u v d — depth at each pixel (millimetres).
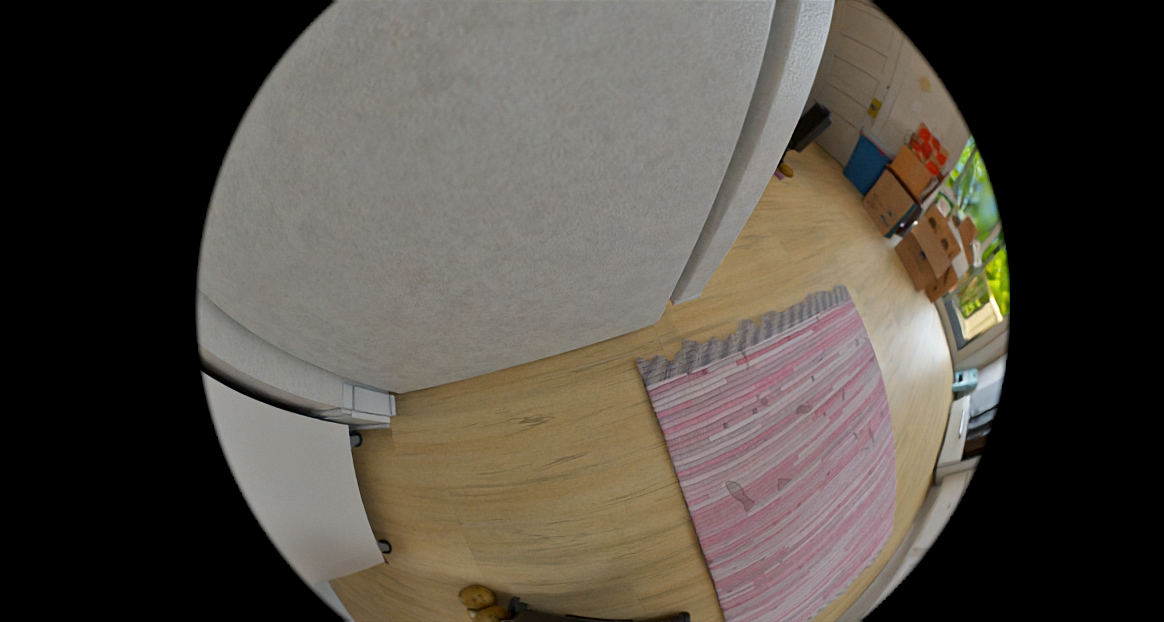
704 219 230
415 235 133
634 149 138
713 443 403
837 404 403
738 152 165
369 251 119
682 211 210
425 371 344
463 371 398
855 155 915
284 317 91
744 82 93
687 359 488
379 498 290
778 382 452
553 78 82
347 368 233
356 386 317
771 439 391
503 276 212
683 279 366
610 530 330
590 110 105
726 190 206
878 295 573
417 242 138
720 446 399
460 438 410
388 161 79
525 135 108
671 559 286
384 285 154
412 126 72
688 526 325
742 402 438
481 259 183
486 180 124
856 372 435
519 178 132
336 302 133
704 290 574
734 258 624
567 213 174
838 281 598
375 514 257
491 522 324
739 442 398
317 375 215
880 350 462
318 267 95
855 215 840
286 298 82
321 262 94
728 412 431
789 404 424
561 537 320
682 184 178
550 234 187
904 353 435
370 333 196
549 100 93
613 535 324
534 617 159
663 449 411
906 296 574
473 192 127
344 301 139
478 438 414
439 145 90
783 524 280
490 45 53
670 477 382
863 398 394
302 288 93
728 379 464
